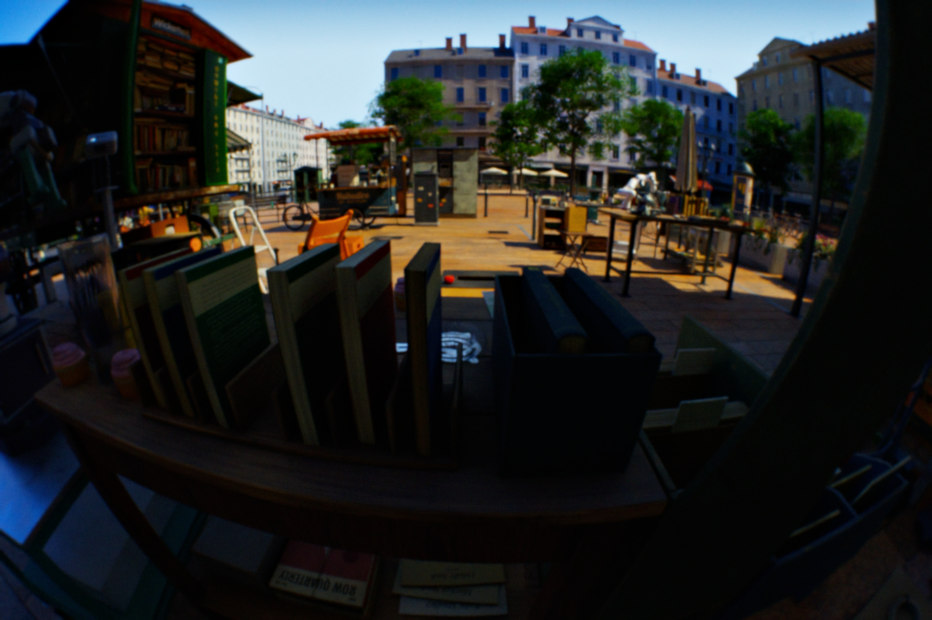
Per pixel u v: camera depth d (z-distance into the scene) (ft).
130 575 1.352
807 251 7.416
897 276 0.300
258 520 0.973
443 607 1.832
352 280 0.783
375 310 0.945
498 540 0.895
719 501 0.772
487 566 2.129
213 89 7.947
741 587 1.035
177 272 0.778
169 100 6.953
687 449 1.341
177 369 0.911
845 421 0.529
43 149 0.895
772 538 0.874
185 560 1.802
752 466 0.605
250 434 0.935
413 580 2.014
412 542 0.924
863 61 4.102
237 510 0.969
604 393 0.749
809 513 1.313
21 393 1.070
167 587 1.504
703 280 11.219
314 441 0.915
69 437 0.983
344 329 0.826
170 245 5.867
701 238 14.244
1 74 2.136
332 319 1.030
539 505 0.757
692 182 14.823
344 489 0.803
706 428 1.301
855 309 0.349
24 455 0.970
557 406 0.767
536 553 0.915
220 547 1.745
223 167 9.147
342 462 0.897
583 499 0.761
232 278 0.983
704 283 11.252
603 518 0.732
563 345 0.746
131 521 1.227
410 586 1.977
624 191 13.864
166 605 1.366
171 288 0.885
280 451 0.915
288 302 0.776
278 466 0.856
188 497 0.995
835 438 0.572
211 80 7.755
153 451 0.812
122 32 4.227
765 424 0.509
